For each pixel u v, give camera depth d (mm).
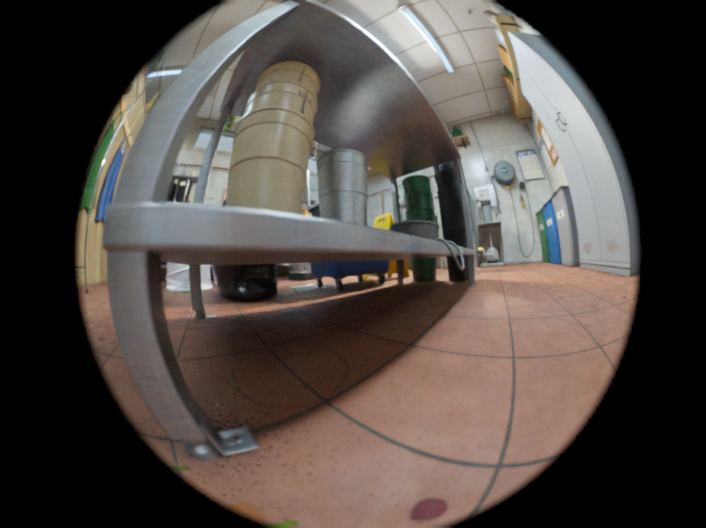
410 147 909
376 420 128
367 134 800
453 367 203
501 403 98
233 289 694
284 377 204
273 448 76
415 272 1309
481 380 153
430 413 125
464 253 606
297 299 814
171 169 70
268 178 279
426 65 1346
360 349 306
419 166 1133
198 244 73
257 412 121
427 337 328
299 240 124
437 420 112
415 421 118
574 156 380
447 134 742
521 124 1598
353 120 687
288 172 306
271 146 274
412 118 659
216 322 389
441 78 1529
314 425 119
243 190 265
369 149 942
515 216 1954
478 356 211
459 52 933
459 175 944
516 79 710
